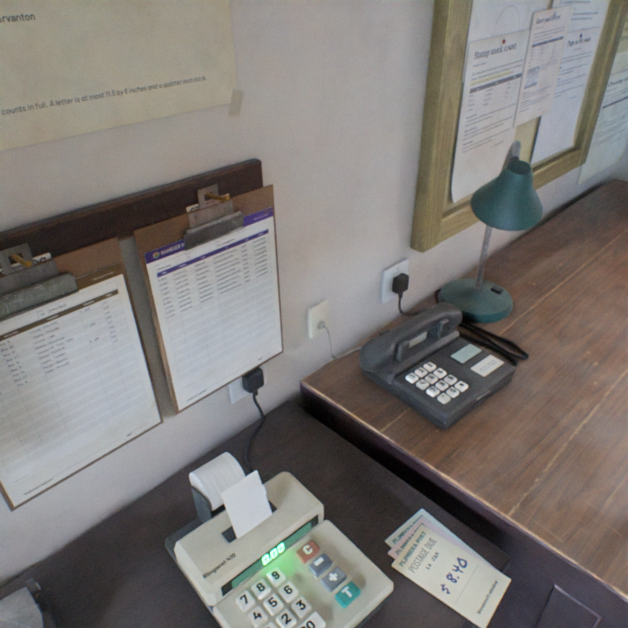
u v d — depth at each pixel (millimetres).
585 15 1287
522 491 808
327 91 821
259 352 918
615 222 1618
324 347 1100
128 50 586
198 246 734
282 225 869
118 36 573
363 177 967
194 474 746
